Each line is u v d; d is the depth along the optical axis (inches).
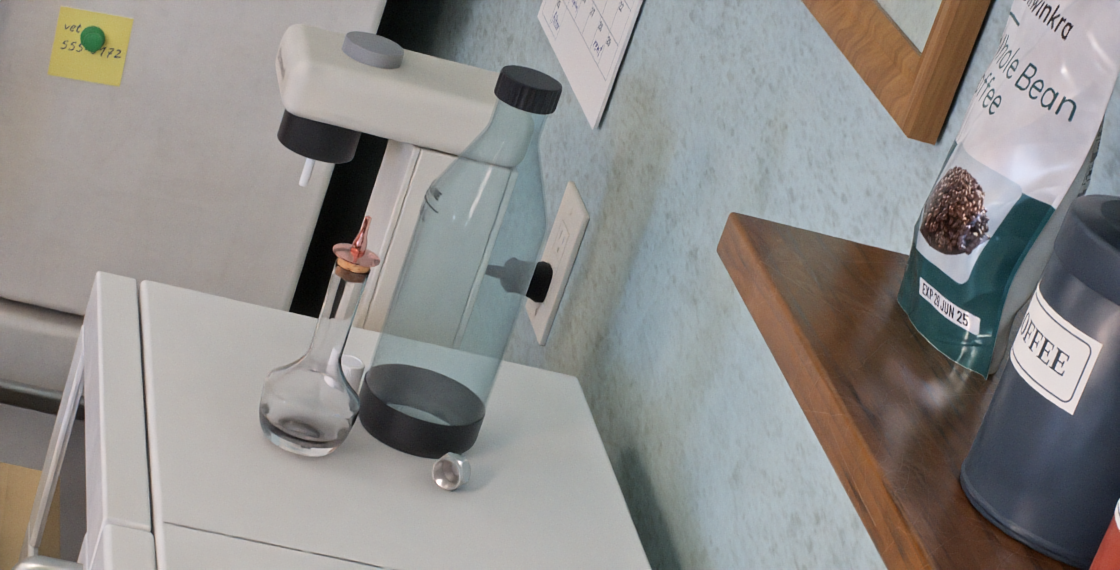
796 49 73.86
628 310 83.01
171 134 110.33
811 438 66.46
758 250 51.28
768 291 49.88
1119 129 54.27
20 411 114.35
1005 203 48.16
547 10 99.66
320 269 131.52
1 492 84.85
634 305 82.55
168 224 111.93
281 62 78.96
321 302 129.41
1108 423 41.21
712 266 76.47
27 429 114.75
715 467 72.50
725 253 52.64
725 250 52.68
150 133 110.17
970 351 48.84
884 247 64.78
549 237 92.56
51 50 108.03
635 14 88.82
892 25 65.75
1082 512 41.70
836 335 48.36
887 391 46.59
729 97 78.40
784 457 67.88
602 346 84.72
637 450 79.10
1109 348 40.97
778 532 67.10
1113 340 40.92
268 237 112.89
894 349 48.64
